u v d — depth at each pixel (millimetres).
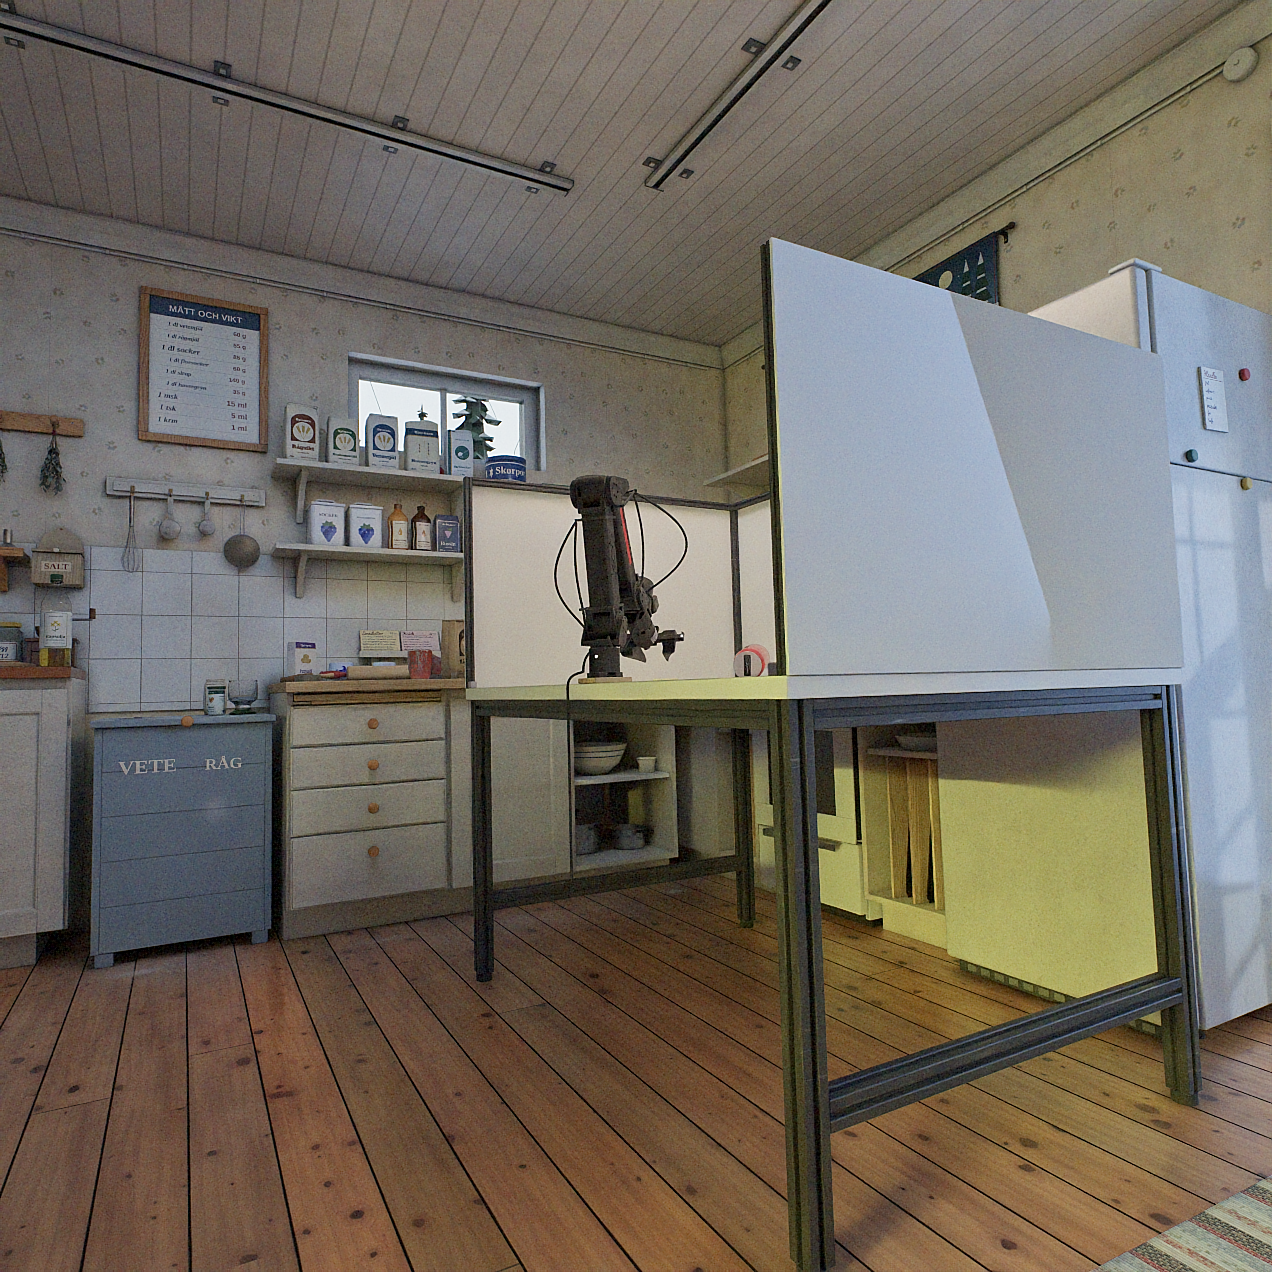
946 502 1217
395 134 2448
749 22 2091
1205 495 1800
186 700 2911
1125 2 2061
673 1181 1258
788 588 1060
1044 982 1892
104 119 2378
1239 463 1880
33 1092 1602
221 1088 1598
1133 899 1717
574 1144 1368
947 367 1240
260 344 3104
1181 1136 1344
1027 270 2663
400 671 3044
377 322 3342
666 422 3977
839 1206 1188
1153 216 2317
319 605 3148
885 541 1150
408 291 3373
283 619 3083
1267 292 2071
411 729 2705
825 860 2627
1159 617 1465
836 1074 1588
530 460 3723
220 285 3070
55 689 2422
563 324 3708
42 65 2170
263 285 3143
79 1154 1378
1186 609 1731
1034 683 1293
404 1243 1133
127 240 2915
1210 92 2191
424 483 3251
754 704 1129
